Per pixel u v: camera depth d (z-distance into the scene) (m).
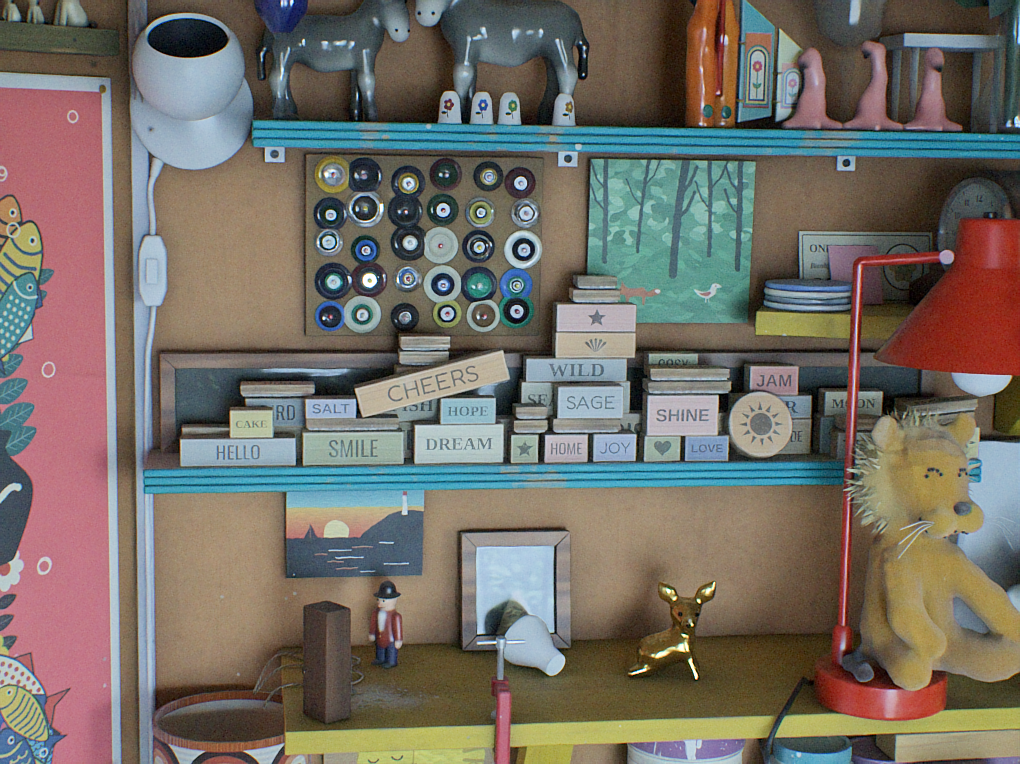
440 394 1.522
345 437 1.514
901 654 1.426
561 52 1.482
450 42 1.485
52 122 1.469
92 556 1.550
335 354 1.571
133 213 1.552
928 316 1.405
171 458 1.536
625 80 1.603
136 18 1.512
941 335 1.383
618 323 1.569
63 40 1.439
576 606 1.668
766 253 1.646
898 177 1.655
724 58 1.485
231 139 1.542
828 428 1.611
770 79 1.515
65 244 1.493
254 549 1.613
